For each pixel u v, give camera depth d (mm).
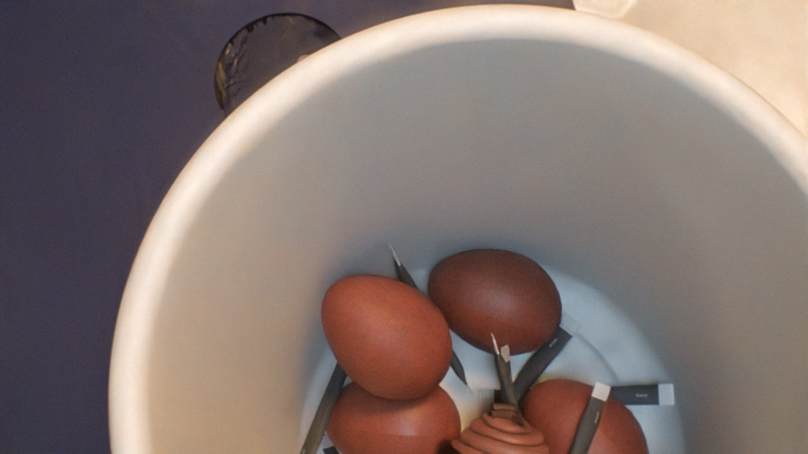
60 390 748
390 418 672
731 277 578
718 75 492
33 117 799
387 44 502
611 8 807
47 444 739
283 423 683
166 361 488
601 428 665
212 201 496
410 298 649
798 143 483
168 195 489
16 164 790
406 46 504
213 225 505
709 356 645
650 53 497
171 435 486
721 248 571
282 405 678
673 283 645
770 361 563
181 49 808
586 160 594
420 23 503
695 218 575
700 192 553
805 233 493
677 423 719
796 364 532
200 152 493
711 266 592
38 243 775
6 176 788
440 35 504
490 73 529
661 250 630
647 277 669
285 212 563
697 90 495
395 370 640
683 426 713
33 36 815
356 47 501
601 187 614
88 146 792
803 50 793
